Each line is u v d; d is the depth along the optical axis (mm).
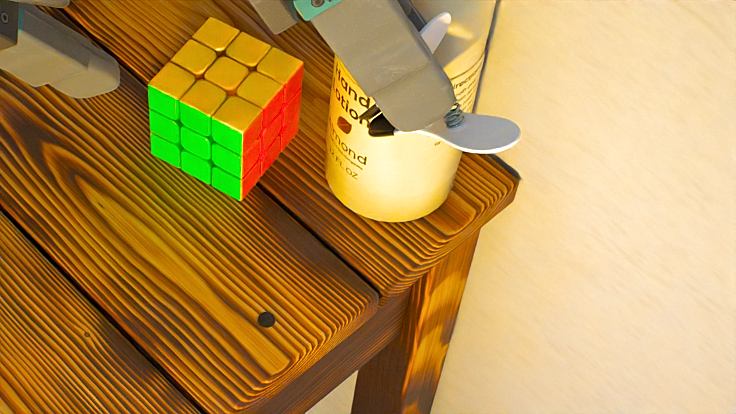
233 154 683
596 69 649
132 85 750
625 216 696
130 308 669
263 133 694
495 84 713
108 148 724
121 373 647
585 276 750
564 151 702
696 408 743
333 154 696
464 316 870
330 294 685
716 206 641
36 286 671
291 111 715
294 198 716
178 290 678
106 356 652
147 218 701
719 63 589
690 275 684
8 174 708
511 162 741
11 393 636
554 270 769
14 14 527
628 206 689
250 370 656
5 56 562
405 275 697
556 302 785
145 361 653
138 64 759
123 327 664
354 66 527
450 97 548
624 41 625
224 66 690
